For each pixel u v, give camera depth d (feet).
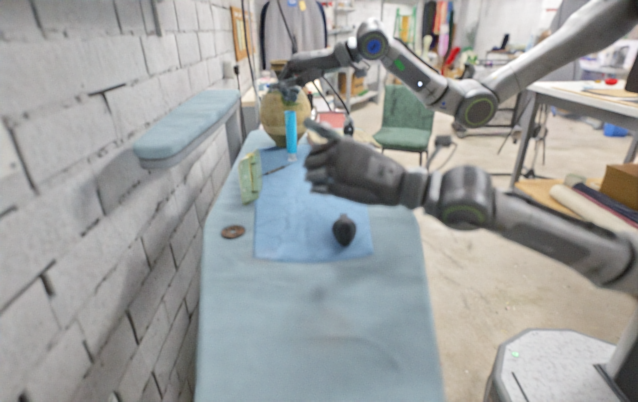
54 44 1.760
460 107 2.845
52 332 1.684
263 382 1.187
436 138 1.755
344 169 1.569
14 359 1.462
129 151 2.468
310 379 1.194
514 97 13.230
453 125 14.440
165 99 3.141
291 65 2.634
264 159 3.224
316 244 1.938
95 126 2.085
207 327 1.411
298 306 1.509
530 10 21.359
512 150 12.590
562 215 1.533
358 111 18.922
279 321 1.434
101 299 2.079
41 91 1.658
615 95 6.064
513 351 3.841
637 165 7.537
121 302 2.299
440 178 1.622
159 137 1.979
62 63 1.809
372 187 1.592
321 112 5.188
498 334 5.109
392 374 1.206
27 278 1.536
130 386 2.376
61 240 1.756
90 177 2.016
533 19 21.109
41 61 1.665
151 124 2.849
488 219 1.489
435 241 7.348
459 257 6.825
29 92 1.585
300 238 1.997
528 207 1.519
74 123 1.895
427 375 1.200
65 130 1.820
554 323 5.278
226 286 1.635
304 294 1.577
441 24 28.247
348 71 16.756
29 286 1.567
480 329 5.199
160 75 3.050
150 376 2.685
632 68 2.495
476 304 5.666
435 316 5.447
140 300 2.558
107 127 2.212
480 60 13.148
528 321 5.323
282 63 3.120
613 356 3.454
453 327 5.242
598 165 11.114
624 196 7.272
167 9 3.245
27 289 1.549
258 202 2.423
